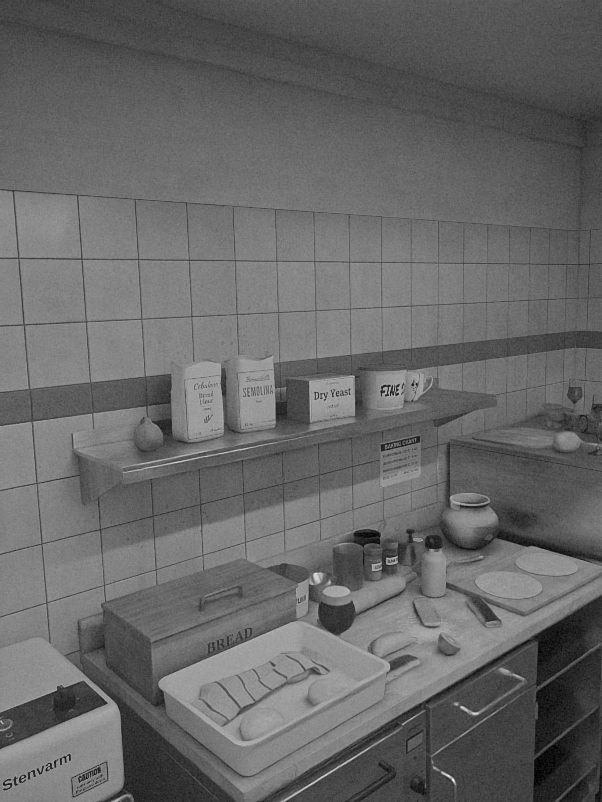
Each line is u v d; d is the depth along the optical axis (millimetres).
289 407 2069
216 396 1805
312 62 2115
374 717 1502
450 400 2348
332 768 1454
